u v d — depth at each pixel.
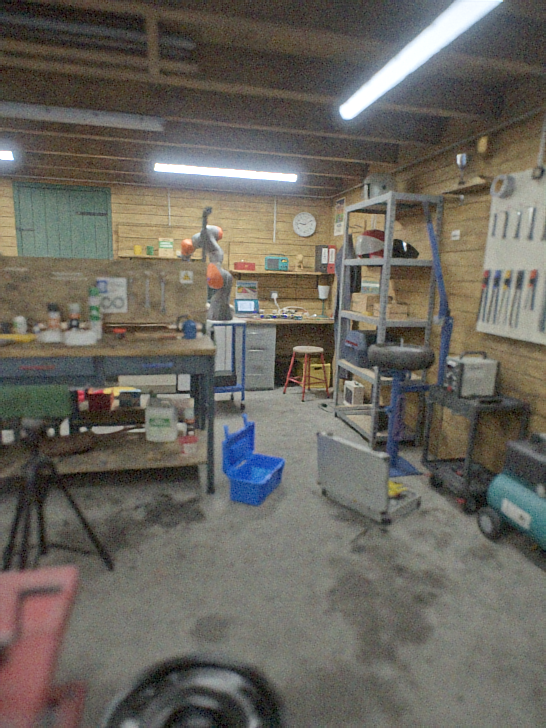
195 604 1.758
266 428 3.750
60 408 2.262
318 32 1.732
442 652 1.568
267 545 2.151
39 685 0.841
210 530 2.260
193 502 2.525
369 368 3.572
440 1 1.800
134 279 2.719
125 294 2.704
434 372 3.268
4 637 0.880
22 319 2.567
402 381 2.927
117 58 2.054
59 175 4.566
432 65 2.351
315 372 5.058
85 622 1.652
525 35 1.910
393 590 1.870
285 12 1.690
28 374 2.266
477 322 2.810
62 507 2.430
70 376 2.332
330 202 5.214
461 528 2.347
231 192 4.963
